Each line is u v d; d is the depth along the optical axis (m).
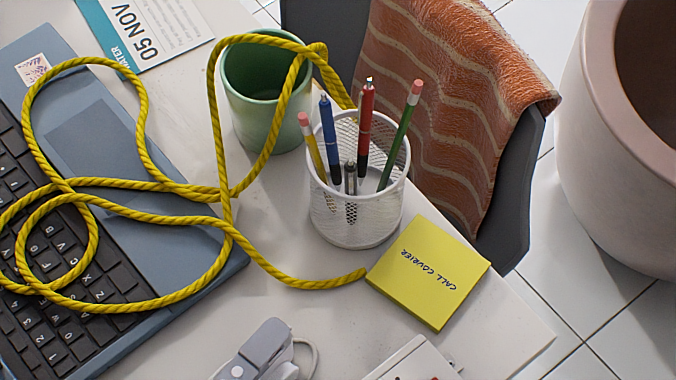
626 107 1.244
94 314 0.737
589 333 1.530
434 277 0.759
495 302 0.760
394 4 0.882
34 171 0.797
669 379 1.494
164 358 0.737
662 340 1.525
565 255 1.595
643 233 1.322
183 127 0.837
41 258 0.760
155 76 0.863
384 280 0.758
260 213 0.797
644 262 1.407
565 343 1.522
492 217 0.928
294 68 0.741
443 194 0.974
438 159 0.935
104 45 0.876
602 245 1.490
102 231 0.773
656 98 1.642
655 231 1.299
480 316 0.754
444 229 0.790
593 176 1.334
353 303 0.759
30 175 0.795
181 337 0.745
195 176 0.814
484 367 0.735
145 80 0.861
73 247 0.766
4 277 0.744
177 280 0.750
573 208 1.496
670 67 1.598
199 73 0.864
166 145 0.828
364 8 0.964
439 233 0.778
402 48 0.919
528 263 1.588
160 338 0.745
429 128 0.929
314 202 0.799
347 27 1.010
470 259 0.767
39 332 0.730
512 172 0.854
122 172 0.796
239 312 0.755
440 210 1.027
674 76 1.612
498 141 0.839
